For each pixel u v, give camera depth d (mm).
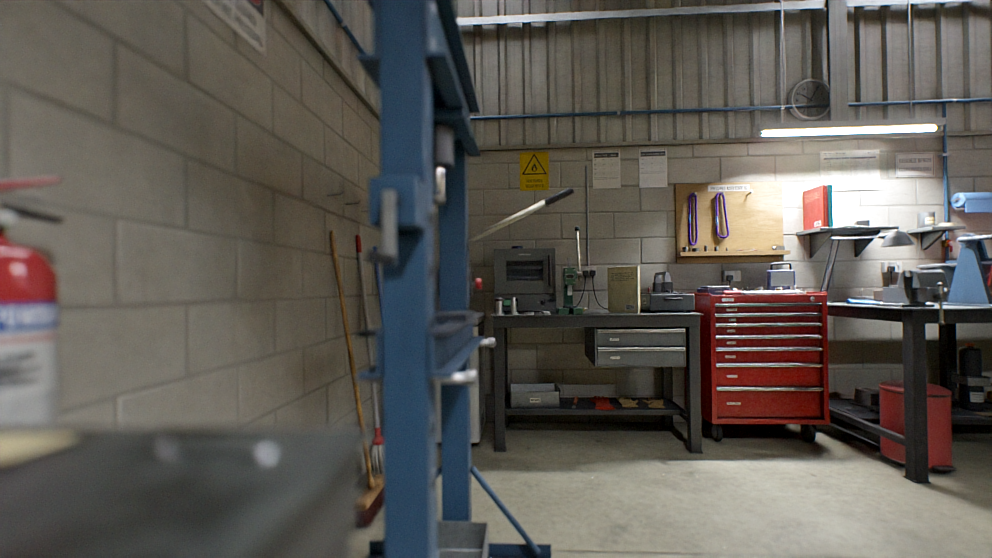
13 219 650
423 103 931
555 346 3270
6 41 751
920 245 3124
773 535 1748
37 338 643
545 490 2161
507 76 3310
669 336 2652
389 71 936
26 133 780
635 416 3232
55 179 726
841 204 3158
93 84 902
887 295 2415
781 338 2702
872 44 3157
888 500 2018
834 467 2388
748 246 3174
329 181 1995
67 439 379
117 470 315
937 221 3119
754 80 3180
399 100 935
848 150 3158
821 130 2932
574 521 1872
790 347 2718
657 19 3247
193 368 1164
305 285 1765
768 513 1917
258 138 1463
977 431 2934
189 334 1153
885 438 2472
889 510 1929
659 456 2574
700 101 3212
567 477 2306
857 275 3148
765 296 2706
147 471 312
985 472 2301
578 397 3203
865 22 3160
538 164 3282
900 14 3147
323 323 1920
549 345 3273
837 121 2904
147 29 1035
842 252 3155
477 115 3297
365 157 2461
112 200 941
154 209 1049
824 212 2946
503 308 2880
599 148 3261
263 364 1475
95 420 898
